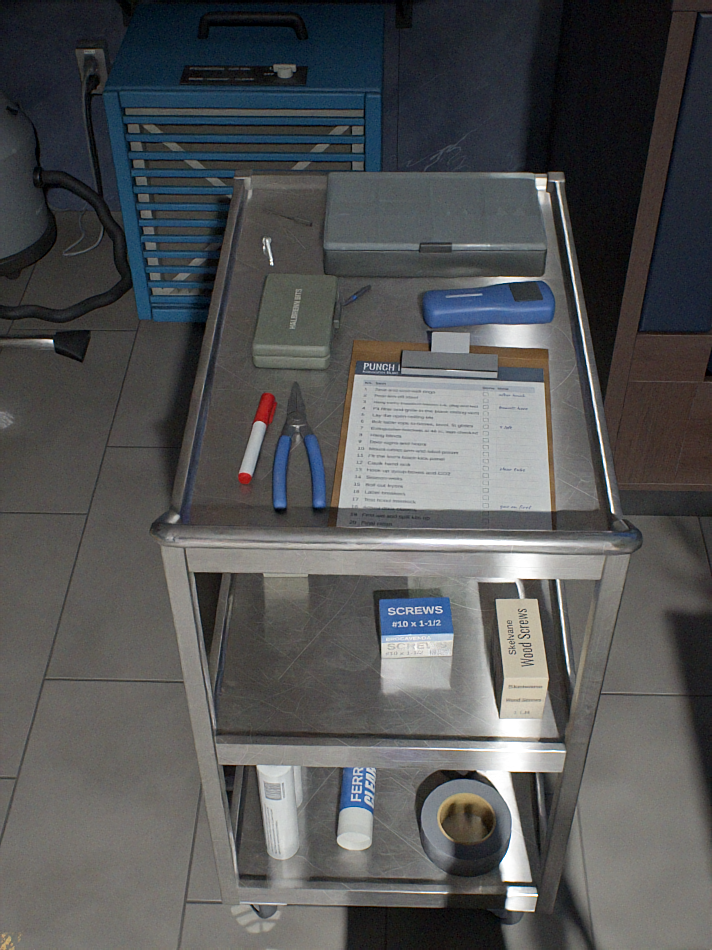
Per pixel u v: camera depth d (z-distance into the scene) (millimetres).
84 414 2657
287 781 1585
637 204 1924
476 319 1450
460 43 2911
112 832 1922
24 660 2170
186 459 1271
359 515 1229
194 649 1297
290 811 1637
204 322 2862
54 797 1968
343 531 1093
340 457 1293
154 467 2533
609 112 2190
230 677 1515
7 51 2961
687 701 2095
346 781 1754
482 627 1570
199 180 2638
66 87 3021
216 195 2682
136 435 2606
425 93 3002
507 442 1307
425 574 1207
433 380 1384
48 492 2481
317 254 1579
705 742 2034
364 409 1348
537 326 1463
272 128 2567
